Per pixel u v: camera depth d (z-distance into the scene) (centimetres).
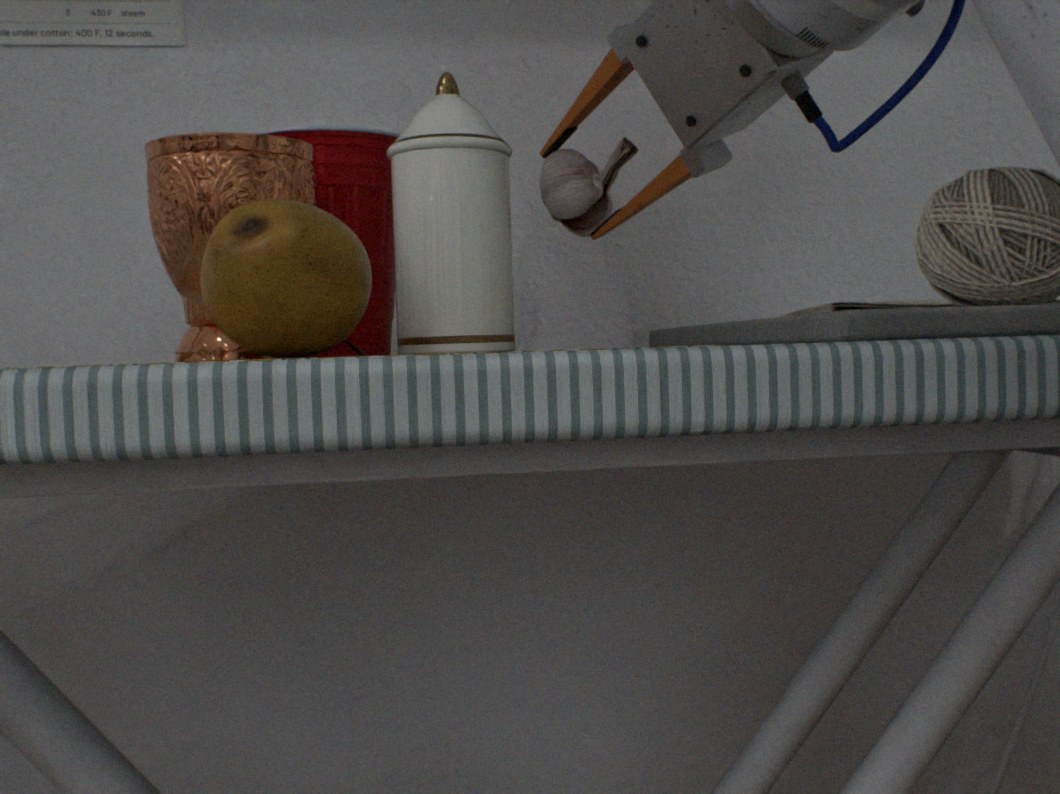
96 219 75.1
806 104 57.5
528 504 80.1
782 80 57.7
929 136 83.8
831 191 82.8
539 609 80.5
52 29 74.2
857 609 63.8
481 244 48.7
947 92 83.9
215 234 41.6
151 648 76.5
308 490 77.8
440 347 48.5
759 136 81.8
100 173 75.0
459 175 48.2
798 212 82.5
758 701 83.2
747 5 54.0
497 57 78.8
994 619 52.8
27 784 75.6
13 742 51.6
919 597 84.9
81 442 34.7
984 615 53.1
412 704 79.3
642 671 81.8
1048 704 86.8
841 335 42.3
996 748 86.2
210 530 76.9
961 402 38.8
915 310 42.6
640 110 80.4
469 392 36.2
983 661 52.6
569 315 80.1
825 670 63.2
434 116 49.0
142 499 76.1
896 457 84.2
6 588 75.0
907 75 83.4
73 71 74.6
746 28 54.7
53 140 74.5
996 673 86.0
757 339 51.4
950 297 49.7
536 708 80.7
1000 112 84.6
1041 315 43.4
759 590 82.9
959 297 49.3
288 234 40.9
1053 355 39.3
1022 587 52.9
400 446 36.4
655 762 82.2
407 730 79.3
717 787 63.6
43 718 51.4
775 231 82.3
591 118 79.9
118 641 76.2
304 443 35.6
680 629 82.1
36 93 74.3
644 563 81.6
